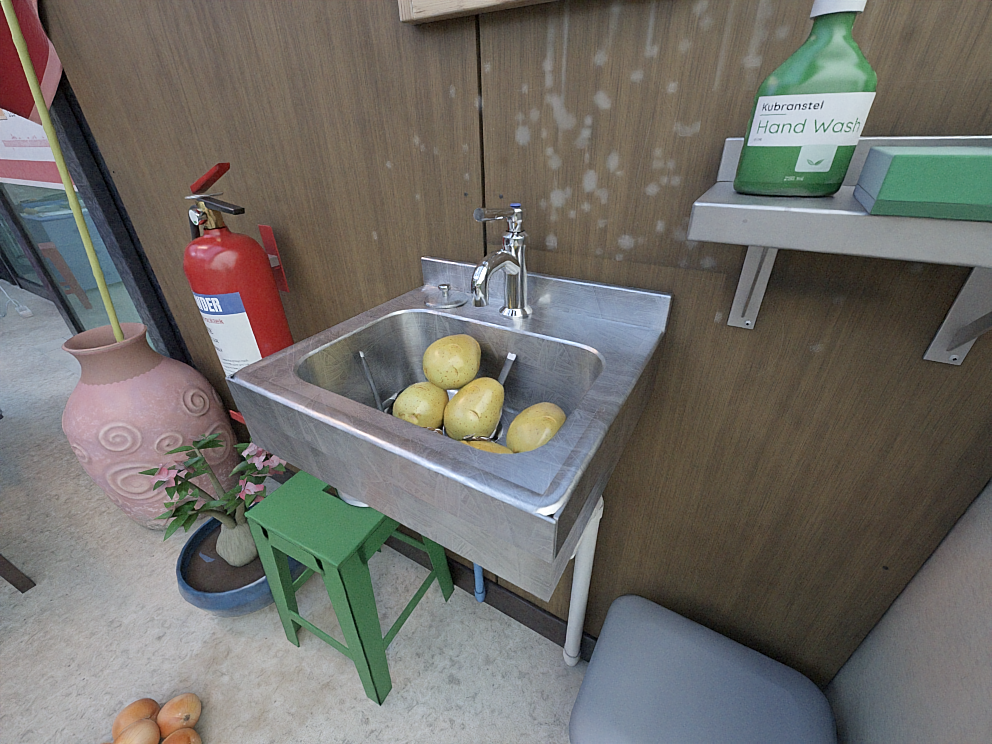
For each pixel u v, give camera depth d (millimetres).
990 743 360
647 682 607
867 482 507
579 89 478
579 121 493
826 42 296
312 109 689
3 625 1099
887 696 519
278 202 838
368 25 574
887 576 546
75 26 926
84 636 1071
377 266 775
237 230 956
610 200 514
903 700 487
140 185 1093
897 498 498
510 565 340
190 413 1247
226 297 776
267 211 869
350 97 641
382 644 893
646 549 745
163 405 1194
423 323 630
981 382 413
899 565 532
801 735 552
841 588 587
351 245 786
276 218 864
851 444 498
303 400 415
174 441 1217
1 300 3305
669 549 718
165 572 1222
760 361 508
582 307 583
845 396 479
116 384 1149
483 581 1065
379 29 568
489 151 566
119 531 1353
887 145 364
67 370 2292
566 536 325
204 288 765
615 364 467
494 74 518
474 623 1078
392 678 974
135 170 1071
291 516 824
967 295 387
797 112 312
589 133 493
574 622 882
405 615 954
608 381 437
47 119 983
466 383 543
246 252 778
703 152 445
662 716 572
